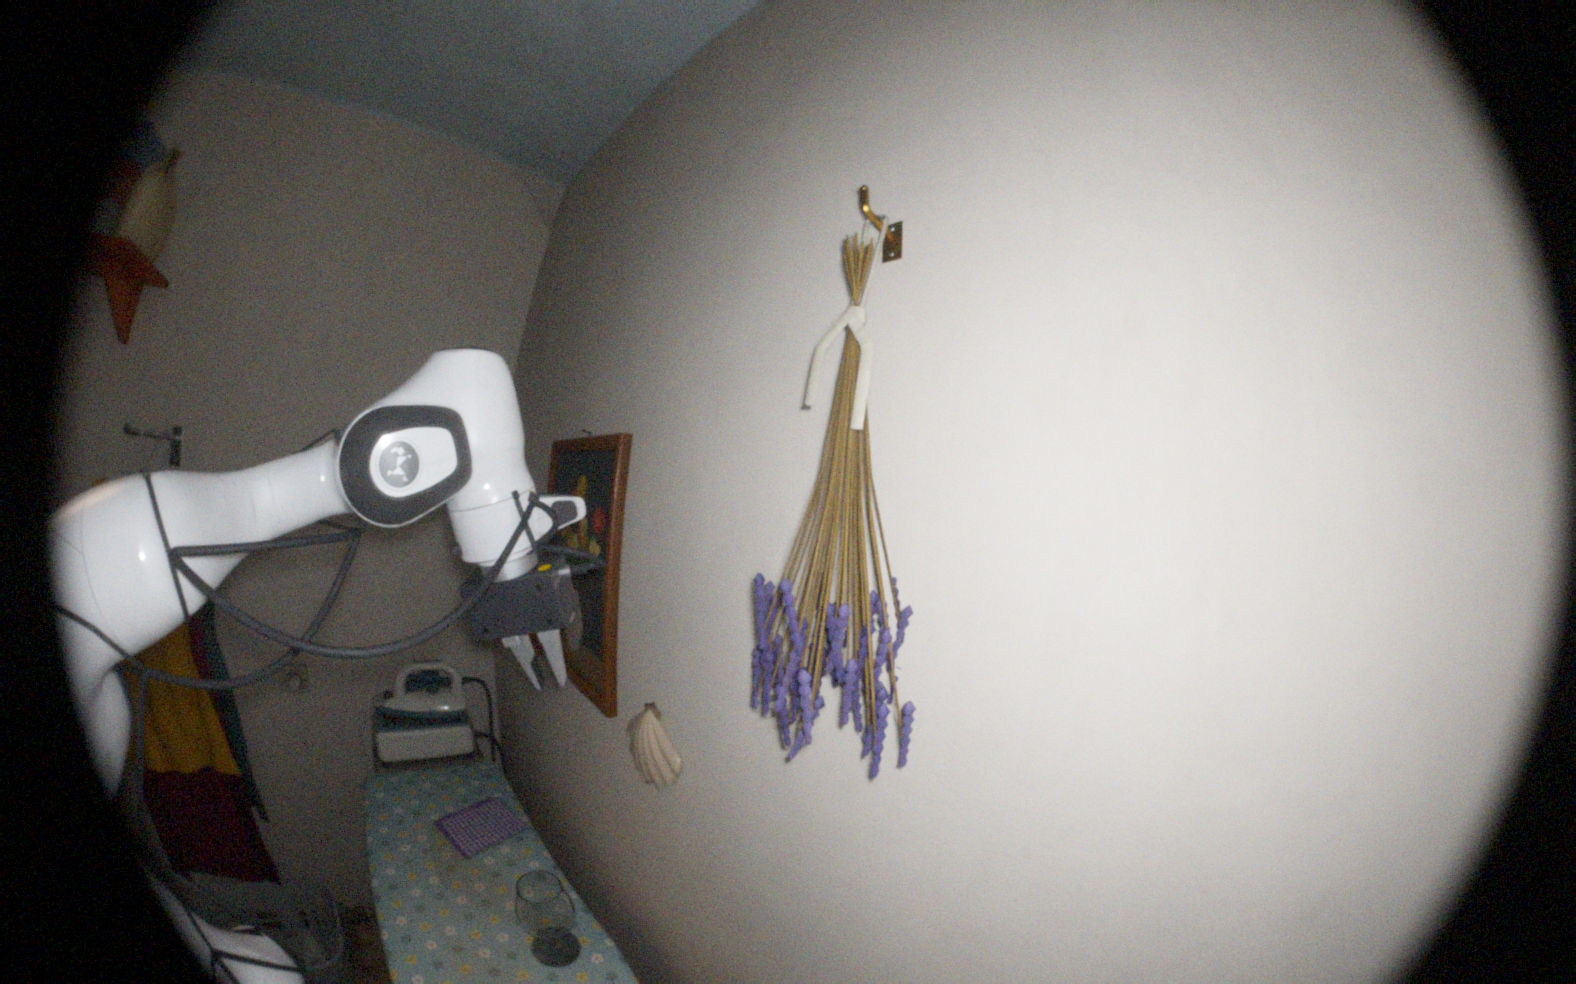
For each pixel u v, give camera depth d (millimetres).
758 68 586
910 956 275
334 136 580
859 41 441
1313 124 127
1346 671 127
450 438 262
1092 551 257
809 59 502
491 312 1164
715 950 434
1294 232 161
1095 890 202
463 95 759
